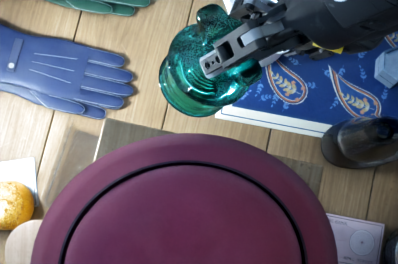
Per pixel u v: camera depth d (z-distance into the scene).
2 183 0.946
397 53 0.966
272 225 0.481
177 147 0.579
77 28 1.022
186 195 0.472
